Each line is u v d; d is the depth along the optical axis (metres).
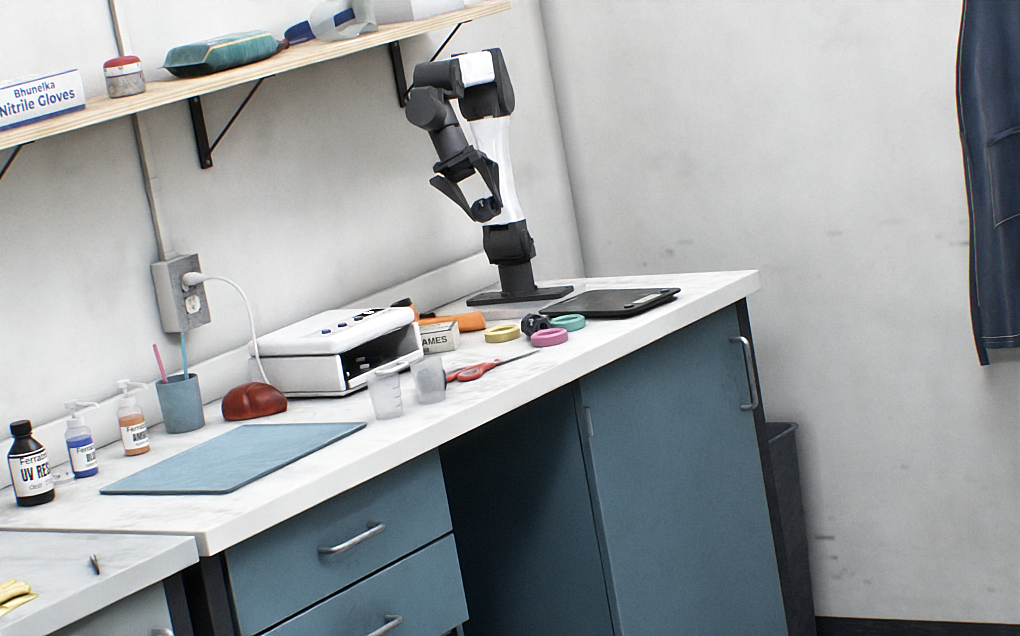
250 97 4.518
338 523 3.975
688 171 5.333
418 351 4.561
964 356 5.078
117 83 4.269
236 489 3.909
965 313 5.053
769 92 5.178
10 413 4.238
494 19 5.313
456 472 4.698
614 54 5.364
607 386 4.560
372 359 4.614
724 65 5.222
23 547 3.786
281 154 4.782
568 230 5.501
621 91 5.377
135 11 4.491
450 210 5.180
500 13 5.330
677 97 5.303
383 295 4.971
